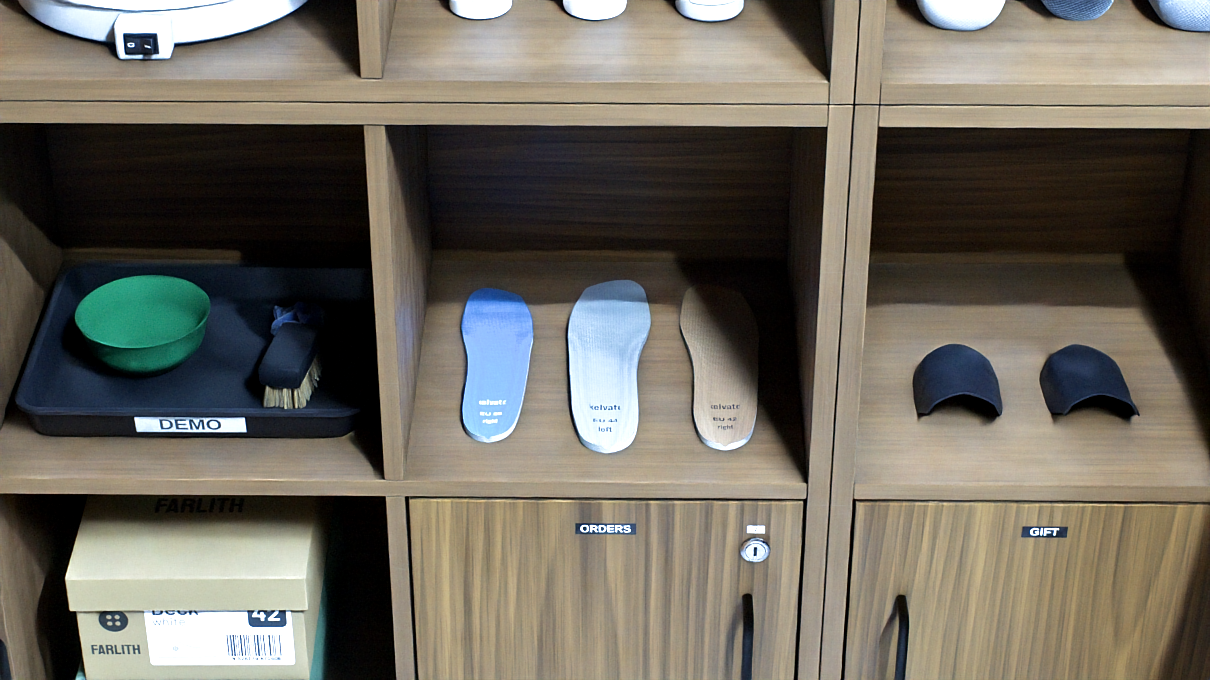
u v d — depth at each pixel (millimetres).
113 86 1821
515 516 2029
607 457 2038
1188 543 2034
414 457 2039
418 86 1817
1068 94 1812
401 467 2005
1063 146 2220
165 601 2097
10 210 2103
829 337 1929
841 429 1976
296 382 2073
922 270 2278
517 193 2255
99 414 2036
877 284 2258
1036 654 2100
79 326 2109
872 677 2116
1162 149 2220
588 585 2067
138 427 2050
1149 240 2271
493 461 2034
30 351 2171
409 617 2089
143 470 2025
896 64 1833
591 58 1843
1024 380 2129
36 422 2051
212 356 2159
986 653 2100
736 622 2086
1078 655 2100
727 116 1826
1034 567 2050
